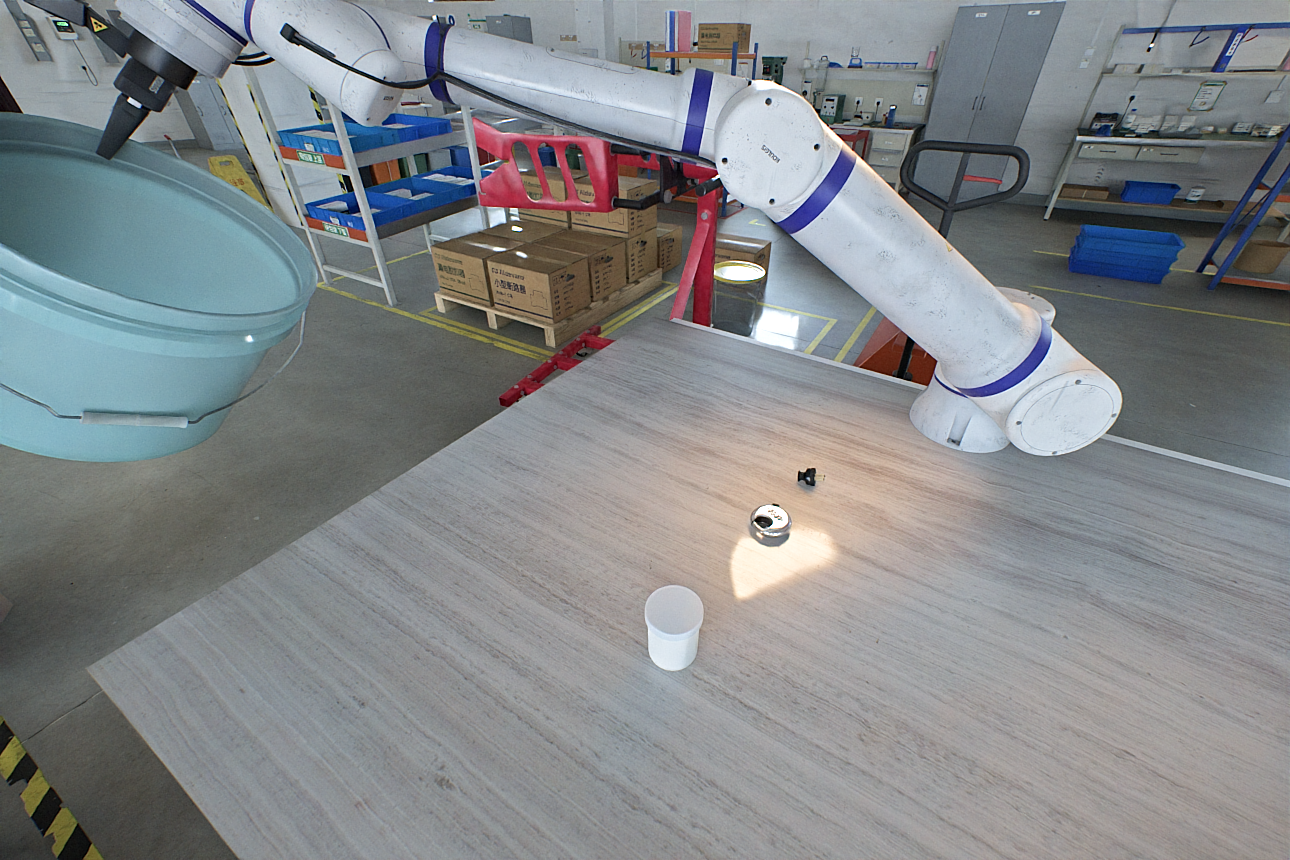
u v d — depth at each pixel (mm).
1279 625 766
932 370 2391
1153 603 789
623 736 625
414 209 3626
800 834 550
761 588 799
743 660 705
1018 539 886
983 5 5677
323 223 3535
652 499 955
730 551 858
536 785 583
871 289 774
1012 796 583
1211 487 1002
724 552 856
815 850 540
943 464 1045
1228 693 684
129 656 705
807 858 535
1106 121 5401
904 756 612
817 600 783
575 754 609
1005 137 5743
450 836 546
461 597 780
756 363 1372
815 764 603
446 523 900
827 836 549
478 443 1082
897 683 681
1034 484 1000
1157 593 804
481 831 550
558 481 991
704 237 2071
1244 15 4915
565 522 906
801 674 690
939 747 620
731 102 702
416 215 3593
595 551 854
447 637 727
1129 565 846
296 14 635
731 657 708
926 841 548
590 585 800
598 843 542
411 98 9663
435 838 545
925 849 543
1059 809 575
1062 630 749
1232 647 736
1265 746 635
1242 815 579
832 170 680
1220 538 898
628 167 6069
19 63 6984
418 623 744
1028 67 5404
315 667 691
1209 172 5455
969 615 765
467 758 604
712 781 588
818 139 642
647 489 976
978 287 768
